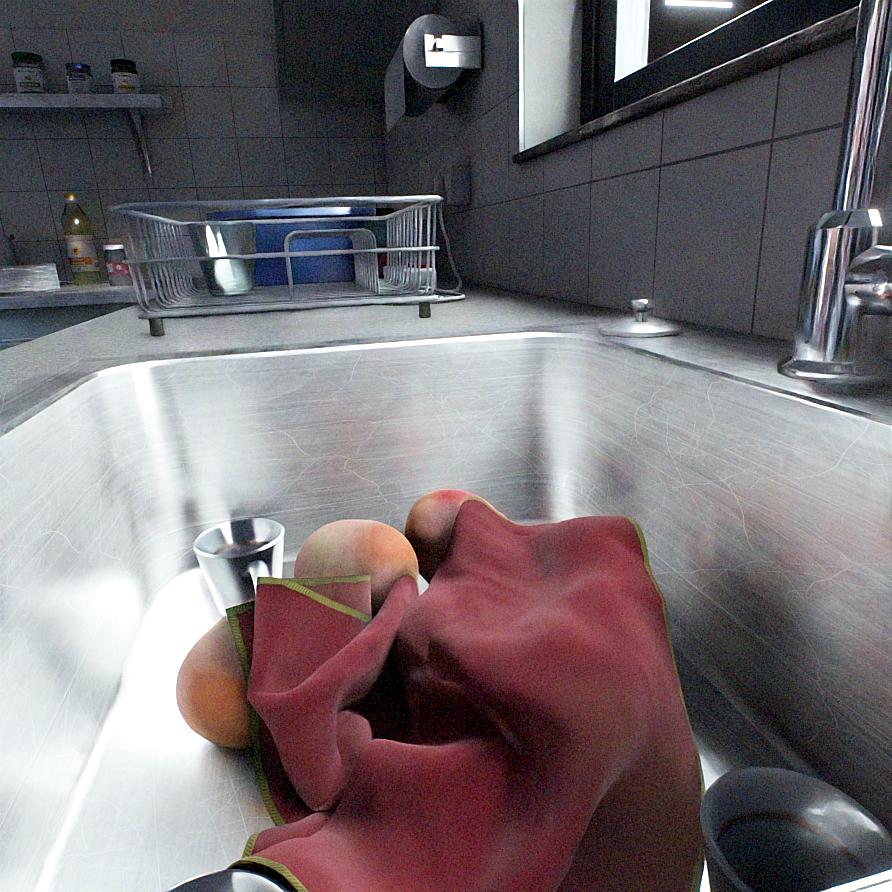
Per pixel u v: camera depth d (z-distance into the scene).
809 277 0.318
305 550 0.407
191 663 0.314
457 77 1.078
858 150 0.295
